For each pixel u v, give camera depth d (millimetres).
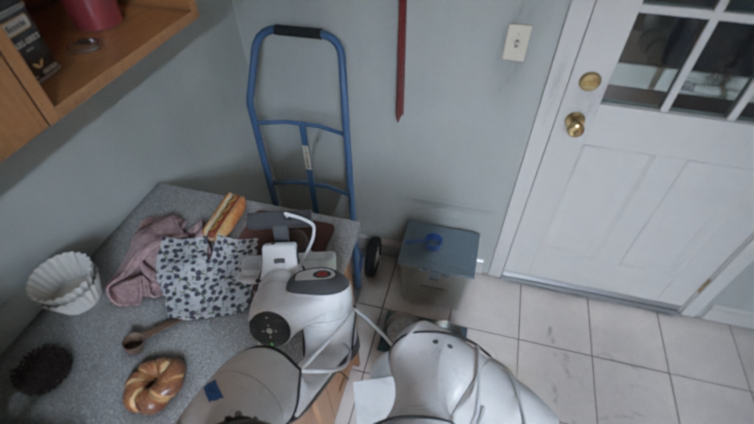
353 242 1094
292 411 546
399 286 2056
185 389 824
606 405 1672
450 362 568
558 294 2025
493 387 551
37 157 876
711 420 1632
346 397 1694
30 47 586
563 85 1326
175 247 1017
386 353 1547
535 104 1413
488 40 1303
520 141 1529
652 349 1833
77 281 922
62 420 783
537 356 1812
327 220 1131
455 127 1557
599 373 1761
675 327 1905
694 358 1805
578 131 1367
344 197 1983
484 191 1740
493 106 1457
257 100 1702
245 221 1129
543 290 2040
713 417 1639
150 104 1155
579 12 1168
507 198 1736
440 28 1314
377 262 2145
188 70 1279
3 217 831
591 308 1973
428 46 1365
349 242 1079
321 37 1277
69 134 937
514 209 1746
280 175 1987
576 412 1654
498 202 1764
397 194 1881
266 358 538
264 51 1532
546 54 1288
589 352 1824
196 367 854
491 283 2068
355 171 1845
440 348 584
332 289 718
